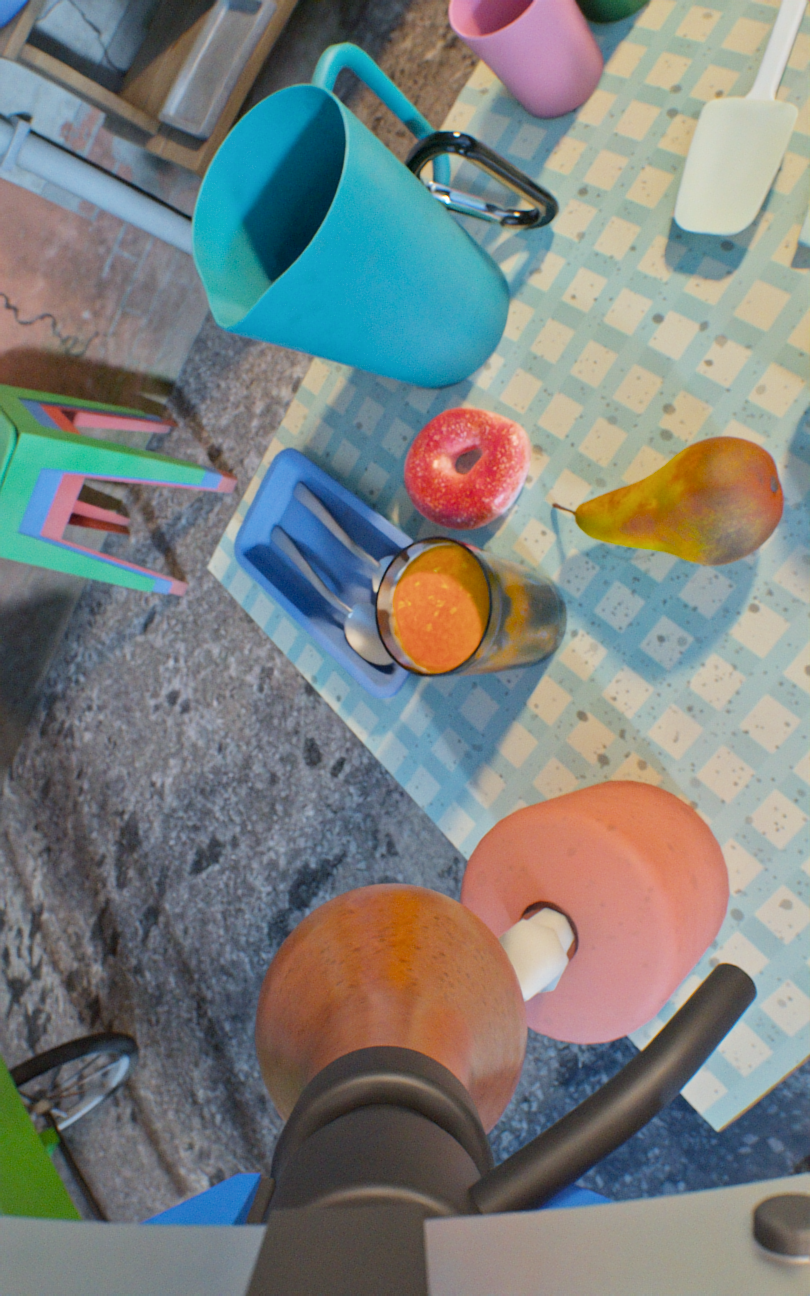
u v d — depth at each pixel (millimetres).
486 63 446
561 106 474
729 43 416
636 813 371
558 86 455
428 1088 102
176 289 1746
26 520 1469
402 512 555
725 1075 404
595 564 464
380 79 409
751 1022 398
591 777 461
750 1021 398
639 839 342
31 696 2255
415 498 517
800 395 395
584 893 337
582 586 469
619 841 338
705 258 427
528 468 487
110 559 1656
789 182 397
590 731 462
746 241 412
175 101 1193
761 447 368
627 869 331
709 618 422
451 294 447
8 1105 1218
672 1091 75
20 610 2033
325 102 376
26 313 1546
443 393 537
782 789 395
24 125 1242
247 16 1100
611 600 457
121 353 1759
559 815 355
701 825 410
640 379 450
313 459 612
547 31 413
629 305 455
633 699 447
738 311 415
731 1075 402
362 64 396
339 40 1582
